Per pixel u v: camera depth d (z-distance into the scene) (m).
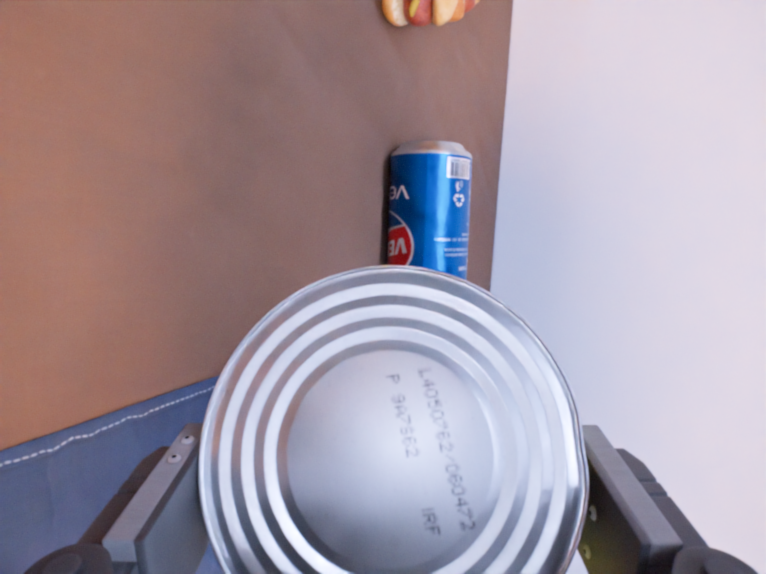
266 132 0.277
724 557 0.071
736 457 0.523
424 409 0.097
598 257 0.590
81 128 0.190
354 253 0.366
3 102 0.167
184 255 0.237
